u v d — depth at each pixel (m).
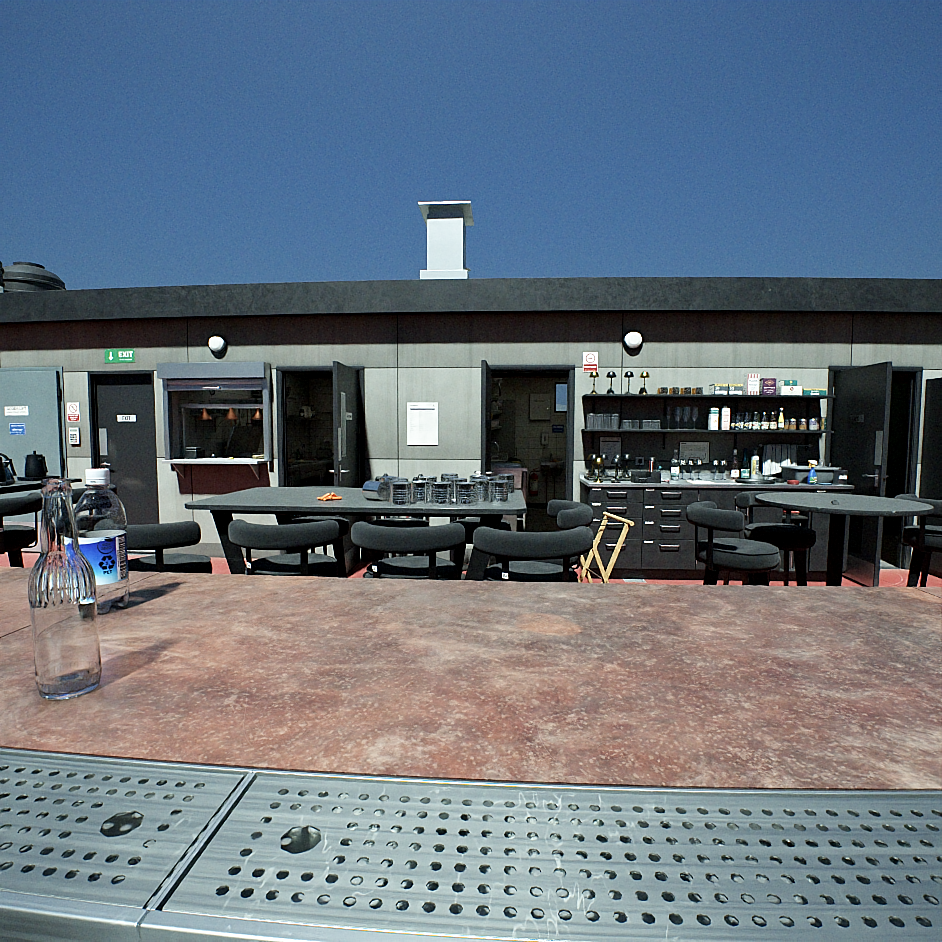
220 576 1.044
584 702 0.560
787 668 0.637
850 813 0.406
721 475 5.532
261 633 0.749
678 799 0.411
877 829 0.372
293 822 0.385
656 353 5.496
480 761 0.458
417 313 5.576
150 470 6.039
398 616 0.825
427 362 5.660
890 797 0.408
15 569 1.072
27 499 3.183
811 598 0.912
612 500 5.047
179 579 1.019
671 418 5.536
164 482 5.958
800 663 0.651
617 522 5.059
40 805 0.392
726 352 5.448
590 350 5.538
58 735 0.483
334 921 0.304
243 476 5.890
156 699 0.557
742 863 0.345
